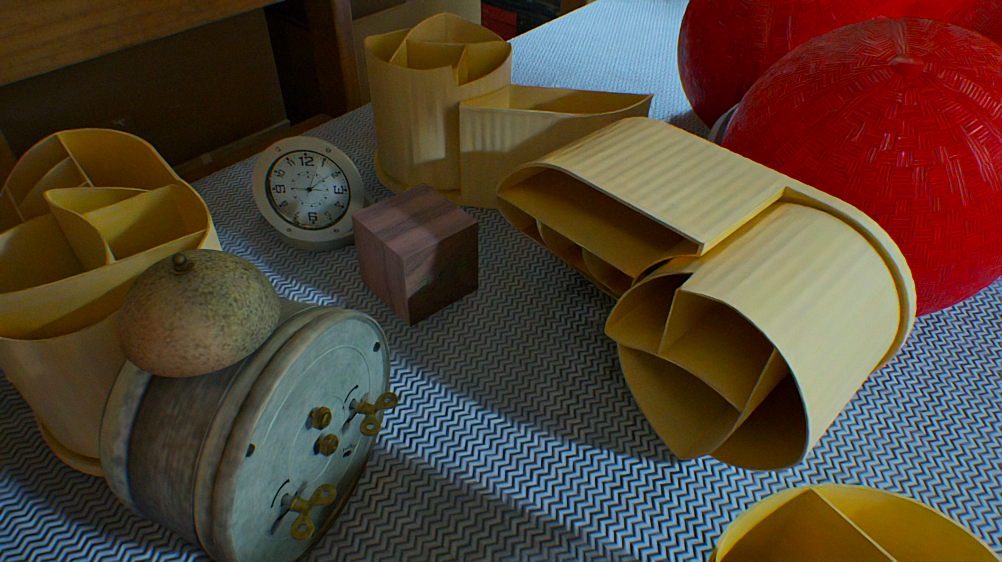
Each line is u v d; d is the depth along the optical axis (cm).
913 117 38.3
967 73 38.7
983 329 51.5
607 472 41.2
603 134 45.5
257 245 57.0
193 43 76.4
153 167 50.4
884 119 38.8
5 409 43.7
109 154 51.6
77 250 41.2
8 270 39.4
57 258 42.2
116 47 57.6
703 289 33.8
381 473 40.8
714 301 40.8
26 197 47.2
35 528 37.6
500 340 49.3
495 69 60.3
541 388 46.0
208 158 84.1
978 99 38.1
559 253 49.5
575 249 50.0
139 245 41.5
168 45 74.4
